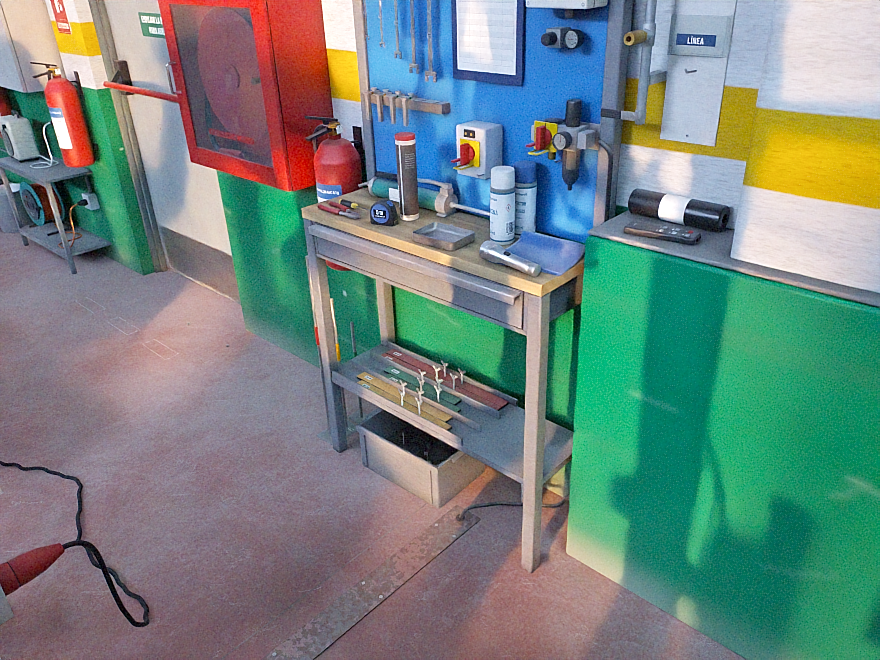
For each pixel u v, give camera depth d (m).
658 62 1.575
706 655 1.787
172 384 2.989
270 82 2.202
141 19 3.255
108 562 2.124
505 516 2.236
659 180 1.675
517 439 2.058
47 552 1.567
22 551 2.176
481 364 2.341
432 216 2.041
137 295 3.786
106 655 1.843
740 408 1.521
